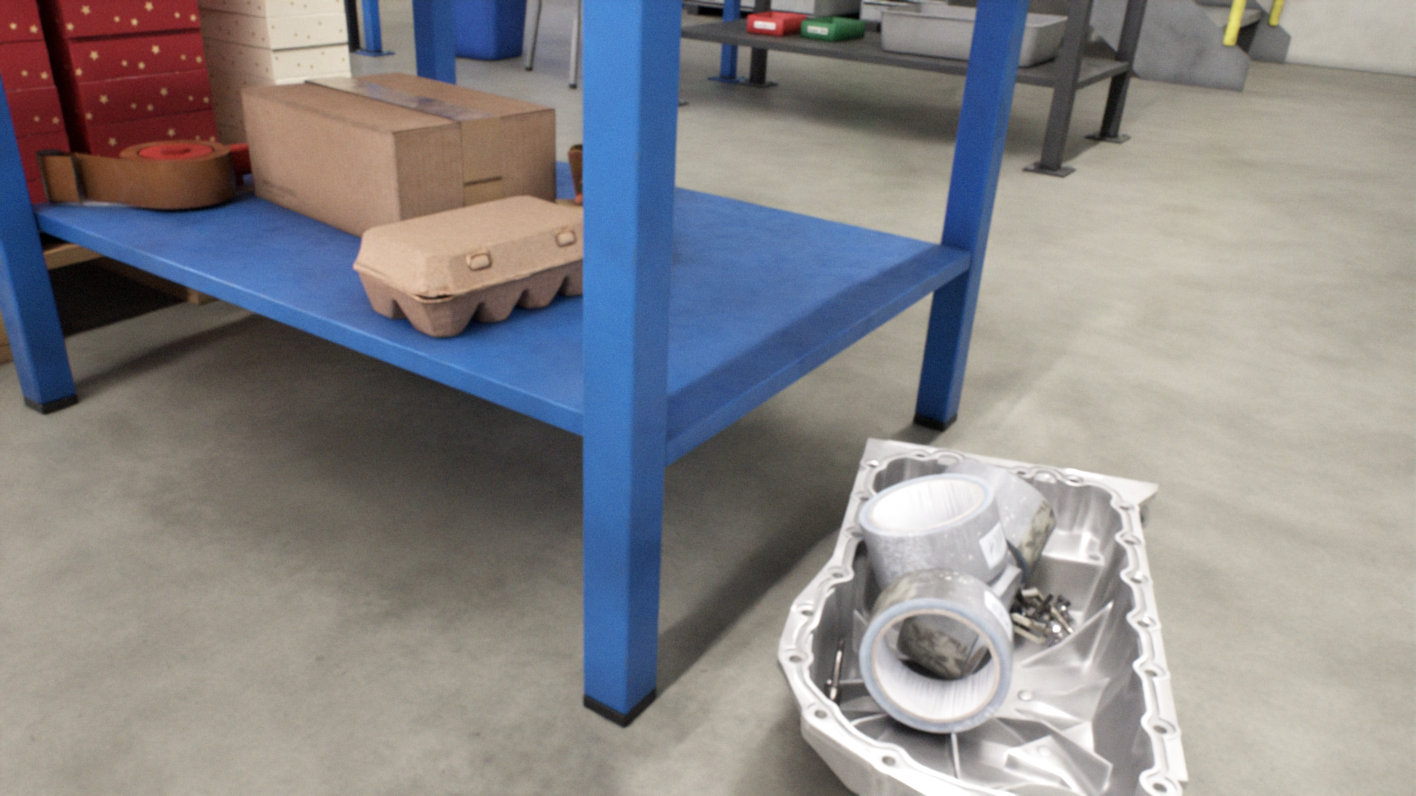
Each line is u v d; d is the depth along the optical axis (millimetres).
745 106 3009
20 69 1234
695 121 2784
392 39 3899
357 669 816
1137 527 857
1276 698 834
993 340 1488
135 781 707
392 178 998
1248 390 1371
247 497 1031
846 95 3249
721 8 5212
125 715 761
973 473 863
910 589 729
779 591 932
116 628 847
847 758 641
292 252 1021
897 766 612
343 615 875
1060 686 827
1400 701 837
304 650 833
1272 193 2349
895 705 735
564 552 971
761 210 1230
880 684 735
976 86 1065
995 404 1298
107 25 1298
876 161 2459
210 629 851
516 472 1098
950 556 752
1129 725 682
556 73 3377
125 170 1102
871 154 2523
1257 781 753
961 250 1124
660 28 571
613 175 600
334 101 1090
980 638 842
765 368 823
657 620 764
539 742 756
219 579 911
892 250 1113
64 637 834
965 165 1099
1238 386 1381
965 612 702
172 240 1038
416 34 1474
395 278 837
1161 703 667
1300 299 1706
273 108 1102
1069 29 2302
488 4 3445
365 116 1030
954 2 4539
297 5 1526
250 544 960
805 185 2228
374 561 945
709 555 977
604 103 586
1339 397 1364
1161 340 1516
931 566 756
